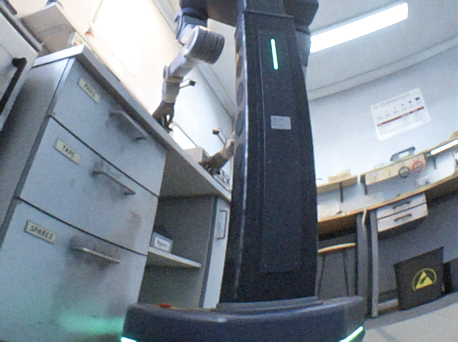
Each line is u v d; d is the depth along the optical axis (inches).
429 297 28.40
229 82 128.68
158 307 16.00
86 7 75.64
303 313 10.98
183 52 40.35
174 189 47.18
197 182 44.00
